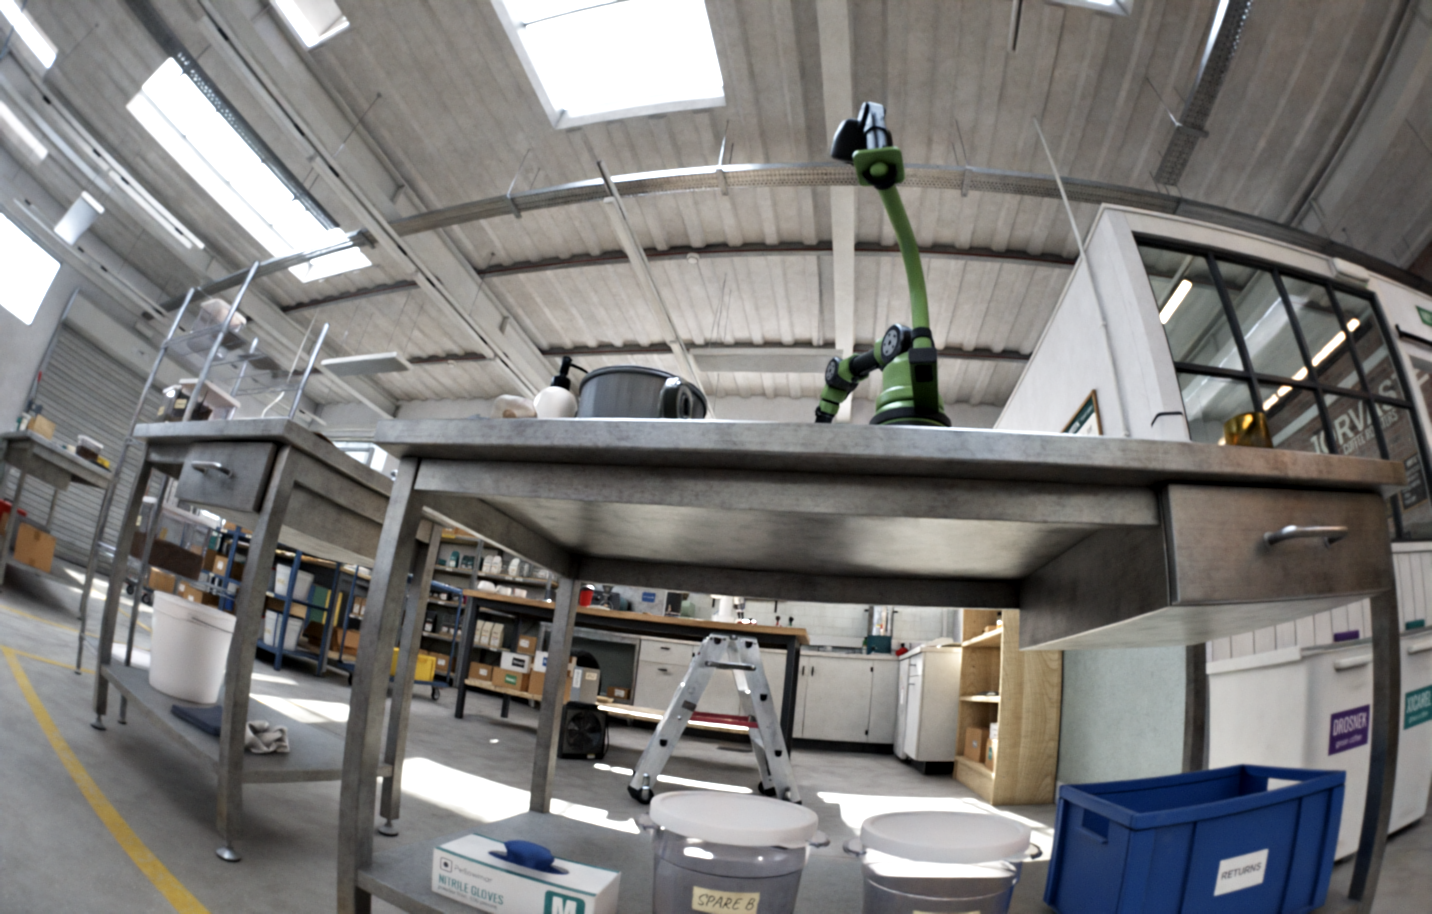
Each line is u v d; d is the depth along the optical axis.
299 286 5.165
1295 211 2.547
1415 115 1.204
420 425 0.746
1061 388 2.826
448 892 0.593
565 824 1.085
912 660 4.213
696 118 3.235
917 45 2.539
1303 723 0.842
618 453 0.686
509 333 5.608
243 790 1.025
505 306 5.491
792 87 2.936
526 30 2.824
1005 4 2.121
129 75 2.062
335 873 0.824
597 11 2.744
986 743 2.953
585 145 3.499
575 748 3.089
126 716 1.042
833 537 0.940
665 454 0.673
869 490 0.654
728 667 2.398
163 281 4.838
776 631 3.358
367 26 2.432
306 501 1.029
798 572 1.244
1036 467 0.583
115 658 1.113
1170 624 0.670
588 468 0.729
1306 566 0.476
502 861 0.638
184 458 1.040
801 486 0.670
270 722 1.180
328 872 0.815
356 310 5.586
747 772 3.286
